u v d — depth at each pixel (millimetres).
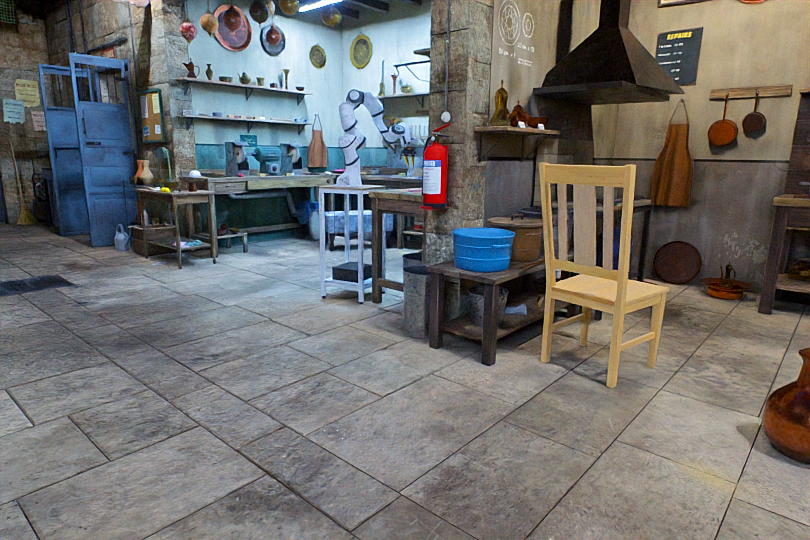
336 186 3910
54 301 3903
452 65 3084
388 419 2231
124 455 1949
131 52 5967
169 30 5417
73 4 6924
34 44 7769
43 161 8076
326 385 2550
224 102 5990
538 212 3656
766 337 3317
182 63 5505
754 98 4153
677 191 4600
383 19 6595
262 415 2251
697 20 4330
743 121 4173
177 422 2184
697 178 4509
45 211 7582
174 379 2595
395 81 6498
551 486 1793
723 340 3253
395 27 6485
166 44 5416
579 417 2269
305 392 2473
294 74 6643
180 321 3481
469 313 3275
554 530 1582
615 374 2550
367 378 2635
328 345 3080
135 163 9095
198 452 1968
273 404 2351
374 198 3789
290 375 2659
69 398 2383
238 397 2420
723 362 2901
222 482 1791
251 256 5683
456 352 2998
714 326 3521
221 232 5654
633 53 3546
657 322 2736
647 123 4710
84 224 6984
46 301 3900
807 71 3910
